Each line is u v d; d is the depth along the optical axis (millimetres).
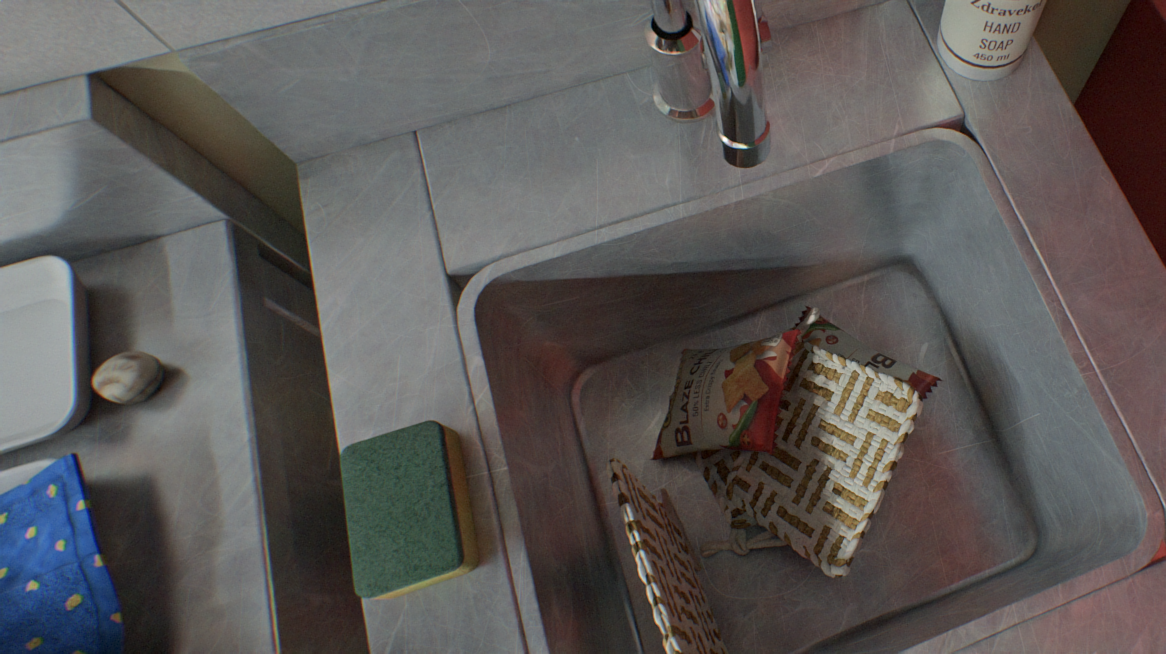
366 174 587
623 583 689
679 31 544
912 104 633
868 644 579
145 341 533
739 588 694
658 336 756
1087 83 967
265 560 487
